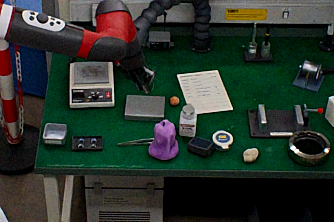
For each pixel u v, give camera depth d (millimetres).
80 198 3405
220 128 2650
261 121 2603
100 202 3107
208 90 2795
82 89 2732
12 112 3434
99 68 2794
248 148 2578
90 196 3085
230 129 2646
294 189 3157
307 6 2947
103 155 2557
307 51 2961
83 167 2518
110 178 3016
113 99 2718
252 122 2660
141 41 2704
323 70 2850
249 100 2755
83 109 2724
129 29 2168
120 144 2584
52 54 2956
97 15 2144
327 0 2962
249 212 3134
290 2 2953
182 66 2897
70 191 3239
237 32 3054
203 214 3336
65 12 3005
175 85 2817
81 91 2728
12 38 1996
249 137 2617
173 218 3320
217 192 3428
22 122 3491
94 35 2037
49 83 2828
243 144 2592
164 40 2951
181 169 2512
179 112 2710
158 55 2946
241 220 3310
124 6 2146
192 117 2572
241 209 3355
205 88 2803
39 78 3837
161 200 3091
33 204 3381
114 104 2742
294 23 2999
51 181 2602
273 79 2840
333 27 2916
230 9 2960
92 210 3139
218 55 2945
